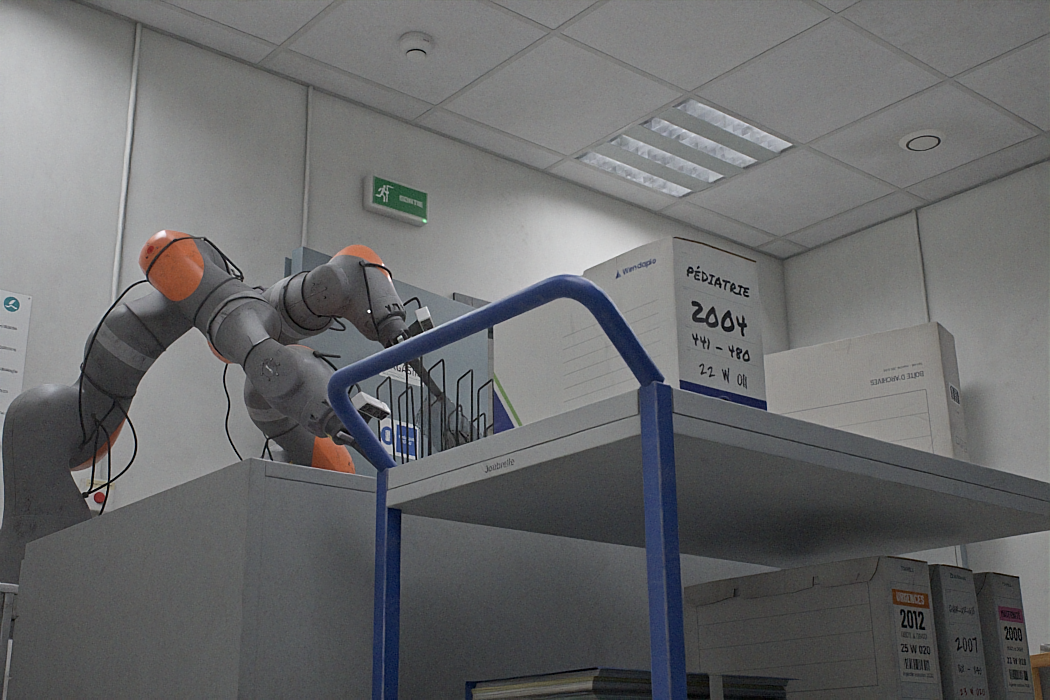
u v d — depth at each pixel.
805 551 2.012
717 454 1.417
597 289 1.317
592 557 1.990
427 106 4.442
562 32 4.022
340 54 4.127
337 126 4.348
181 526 1.762
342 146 4.340
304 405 2.400
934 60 4.208
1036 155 4.856
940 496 1.640
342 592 1.690
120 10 3.878
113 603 1.881
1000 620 1.777
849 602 1.666
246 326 2.477
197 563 1.705
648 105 4.460
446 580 1.802
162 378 3.701
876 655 1.622
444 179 4.599
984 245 5.023
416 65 4.195
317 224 4.191
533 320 1.711
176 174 3.901
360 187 4.345
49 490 2.570
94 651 1.898
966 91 4.395
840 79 4.313
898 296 5.281
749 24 3.994
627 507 1.678
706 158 4.839
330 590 1.680
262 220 4.058
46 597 2.080
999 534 1.897
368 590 1.717
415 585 1.767
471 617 1.814
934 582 1.721
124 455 3.569
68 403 2.633
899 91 4.394
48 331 3.520
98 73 3.819
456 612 1.799
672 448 1.321
